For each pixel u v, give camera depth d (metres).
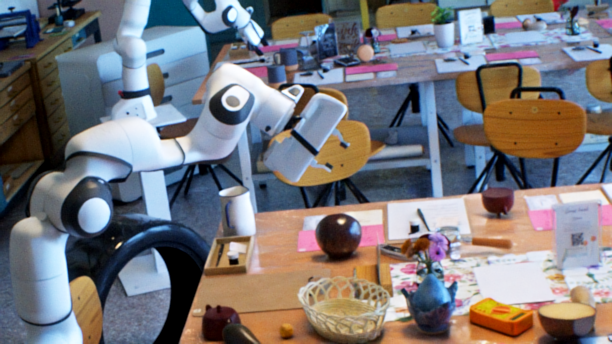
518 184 5.043
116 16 8.978
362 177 6.117
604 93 4.698
